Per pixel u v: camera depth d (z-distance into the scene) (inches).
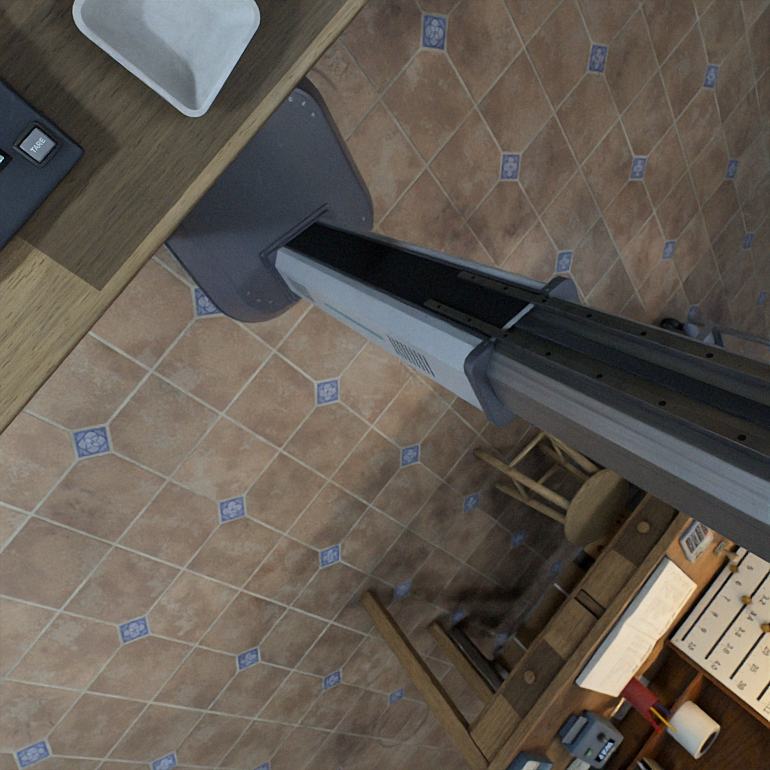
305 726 83.04
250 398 57.39
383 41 50.99
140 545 56.95
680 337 18.12
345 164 42.77
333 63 49.36
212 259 40.08
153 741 67.92
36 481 49.11
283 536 66.80
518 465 87.05
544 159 66.53
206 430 56.08
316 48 15.07
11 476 47.85
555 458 82.46
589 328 20.39
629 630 57.45
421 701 98.09
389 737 96.90
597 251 77.98
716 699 64.85
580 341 19.95
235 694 72.48
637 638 59.42
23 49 11.92
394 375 66.61
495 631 102.82
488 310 23.73
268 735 79.16
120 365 49.24
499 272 25.50
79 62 12.50
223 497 60.14
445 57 54.85
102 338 47.65
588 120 67.95
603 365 18.78
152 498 55.75
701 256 92.63
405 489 75.18
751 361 16.25
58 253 13.65
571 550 106.79
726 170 87.34
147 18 12.83
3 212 12.32
